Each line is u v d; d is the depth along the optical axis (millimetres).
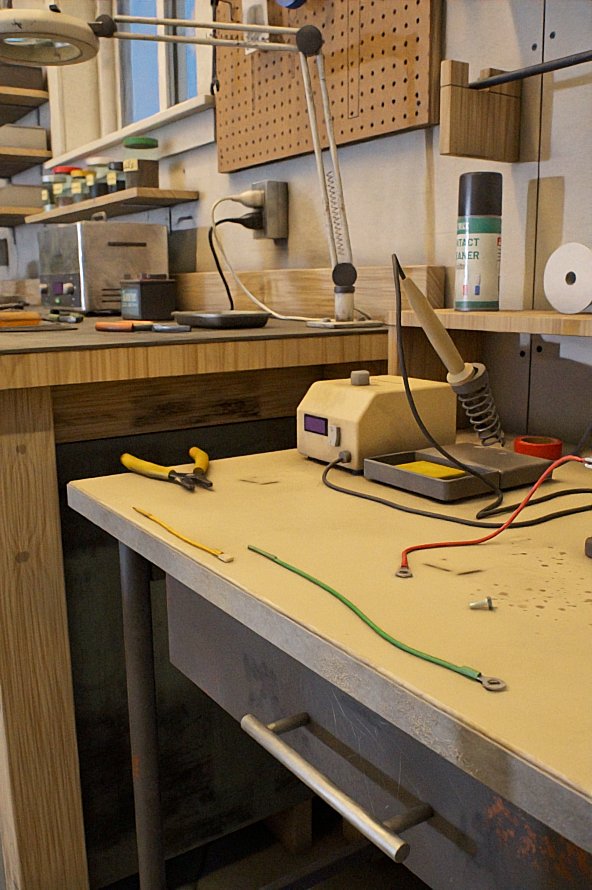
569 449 987
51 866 1001
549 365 1042
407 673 425
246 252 1636
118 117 2466
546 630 475
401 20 1152
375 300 1253
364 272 1267
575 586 543
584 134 956
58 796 991
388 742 500
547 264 932
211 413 1127
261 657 624
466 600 522
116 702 1120
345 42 1261
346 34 1257
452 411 923
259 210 1489
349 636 471
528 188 1035
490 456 840
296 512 727
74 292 1670
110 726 1121
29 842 979
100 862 1147
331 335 1079
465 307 1003
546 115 998
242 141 1550
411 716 412
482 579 559
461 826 451
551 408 1048
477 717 381
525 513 717
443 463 838
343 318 1168
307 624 489
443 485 741
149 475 857
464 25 1089
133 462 880
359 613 497
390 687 424
